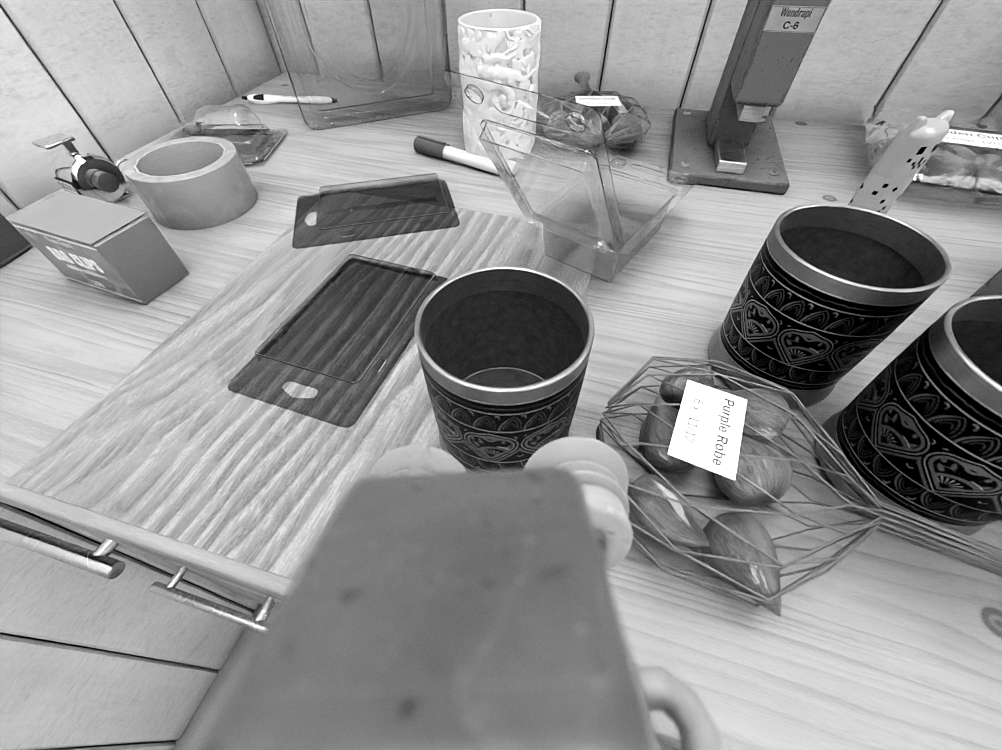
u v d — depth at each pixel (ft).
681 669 0.618
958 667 0.620
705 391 0.736
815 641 0.640
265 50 2.315
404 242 1.310
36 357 1.020
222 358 1.009
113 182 1.422
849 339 0.728
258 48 2.272
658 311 1.104
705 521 0.754
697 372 0.824
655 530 0.646
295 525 0.754
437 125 1.890
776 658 0.626
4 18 1.387
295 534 0.744
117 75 1.700
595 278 1.194
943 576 0.696
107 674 2.220
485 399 0.545
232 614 1.656
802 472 0.813
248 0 2.164
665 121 1.892
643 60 1.937
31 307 1.134
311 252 1.280
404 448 0.415
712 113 1.663
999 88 1.697
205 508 0.776
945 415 0.588
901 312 0.683
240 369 0.987
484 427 0.599
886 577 0.695
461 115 1.961
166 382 0.964
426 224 1.374
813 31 1.178
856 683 0.608
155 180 1.250
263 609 1.669
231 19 2.099
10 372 0.991
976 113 1.766
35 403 0.934
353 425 0.886
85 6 1.568
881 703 0.594
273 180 1.576
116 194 1.466
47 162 1.554
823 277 0.678
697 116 1.823
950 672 0.616
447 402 0.595
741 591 0.620
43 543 1.012
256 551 0.726
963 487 0.612
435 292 0.651
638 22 1.846
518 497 0.165
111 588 2.130
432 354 0.717
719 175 1.487
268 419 0.898
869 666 0.620
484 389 0.531
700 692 0.602
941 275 0.679
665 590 0.684
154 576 2.350
